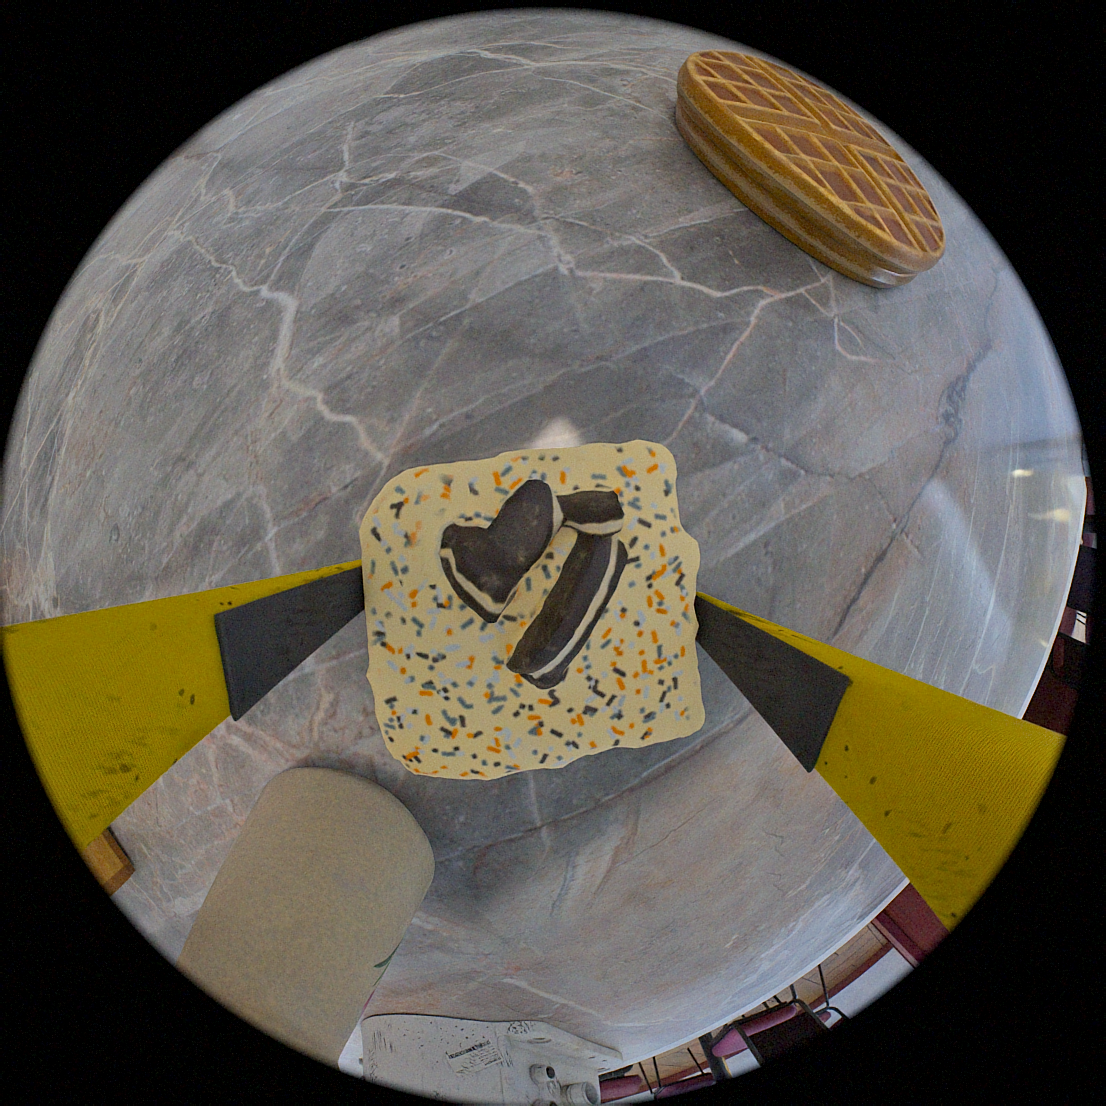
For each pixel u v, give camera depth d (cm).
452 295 11.5
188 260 10.2
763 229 12.2
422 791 12.4
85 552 10.6
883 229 8.7
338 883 7.2
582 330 11.9
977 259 13.7
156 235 9.7
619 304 12.0
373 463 11.7
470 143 11.0
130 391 10.4
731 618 7.5
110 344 10.0
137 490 10.8
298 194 10.6
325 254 11.0
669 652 8.6
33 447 9.6
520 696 8.4
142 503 10.9
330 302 11.2
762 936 14.5
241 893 5.5
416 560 7.7
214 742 11.6
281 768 11.9
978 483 13.9
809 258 12.4
